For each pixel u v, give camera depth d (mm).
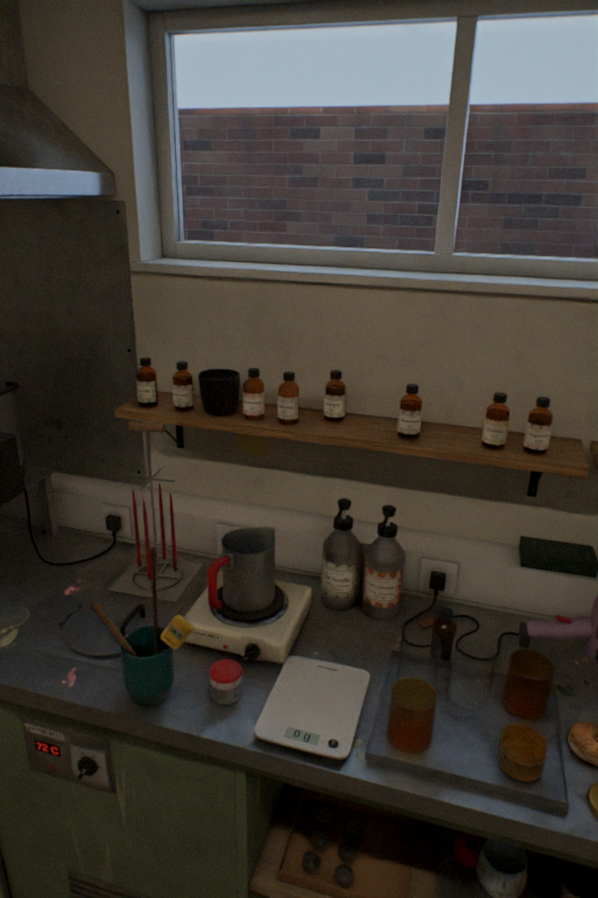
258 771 1138
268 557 1290
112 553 1662
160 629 1195
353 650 1330
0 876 1497
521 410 1396
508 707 1188
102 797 1298
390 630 1393
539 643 1362
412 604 1482
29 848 1444
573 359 1328
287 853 1333
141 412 1484
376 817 1414
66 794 1330
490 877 1207
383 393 1473
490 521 1509
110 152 1457
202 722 1143
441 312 1371
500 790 1015
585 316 1292
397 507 1567
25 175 1198
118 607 1420
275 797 1400
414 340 1409
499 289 1302
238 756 1103
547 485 1439
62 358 1692
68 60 1410
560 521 1460
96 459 1779
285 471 1622
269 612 1320
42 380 1736
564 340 1320
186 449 1685
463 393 1419
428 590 1488
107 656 1293
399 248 4368
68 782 1313
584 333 1304
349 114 4162
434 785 1031
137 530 1521
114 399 1691
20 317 1684
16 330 1703
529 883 1267
